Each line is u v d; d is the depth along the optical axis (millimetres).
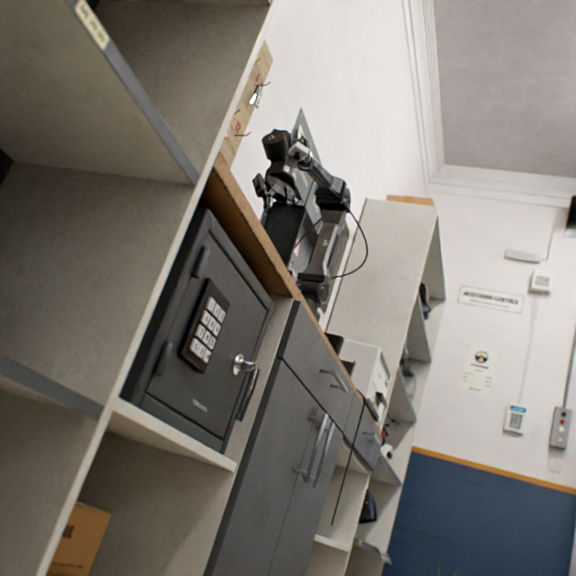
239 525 1281
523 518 3531
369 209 3084
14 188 1025
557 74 3439
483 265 4205
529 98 3662
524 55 3390
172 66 1049
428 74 3679
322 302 1777
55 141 939
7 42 743
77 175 1001
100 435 819
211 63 1029
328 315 2886
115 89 763
